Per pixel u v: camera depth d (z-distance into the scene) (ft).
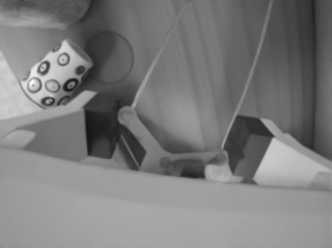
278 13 0.569
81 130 0.180
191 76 0.658
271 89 0.684
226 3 0.557
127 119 0.198
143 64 0.636
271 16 0.573
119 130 0.230
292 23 0.582
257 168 0.207
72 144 0.175
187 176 0.817
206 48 0.619
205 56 0.630
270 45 0.615
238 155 0.209
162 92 0.680
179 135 0.755
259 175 0.205
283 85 0.678
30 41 0.580
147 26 0.584
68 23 0.489
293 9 0.563
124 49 0.612
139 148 0.725
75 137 0.176
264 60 0.638
